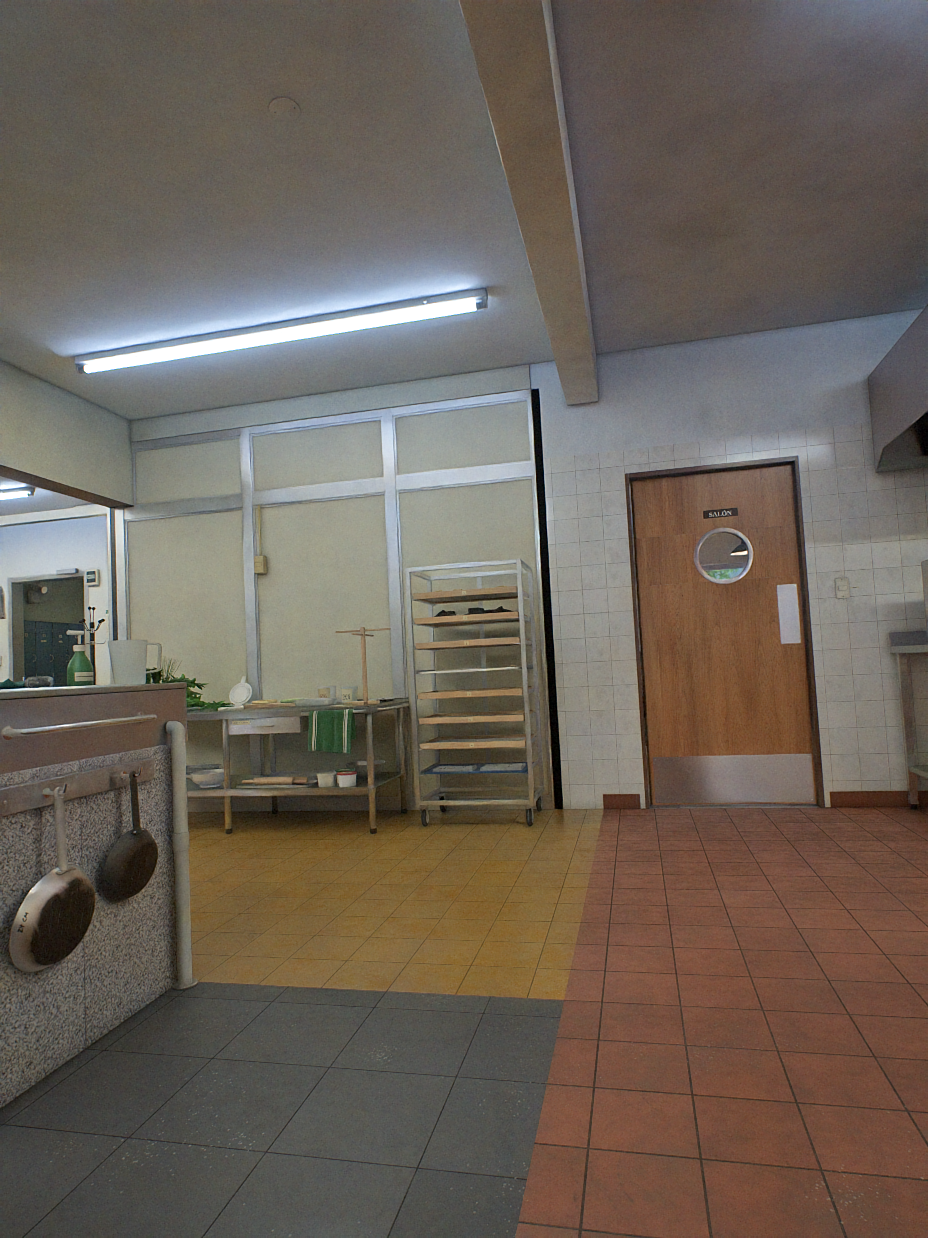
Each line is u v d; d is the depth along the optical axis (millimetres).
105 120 2510
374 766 4492
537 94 2103
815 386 4336
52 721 1800
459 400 4823
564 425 4659
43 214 2990
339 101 2479
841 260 3654
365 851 3735
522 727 4659
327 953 2390
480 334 4265
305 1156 1385
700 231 3344
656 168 2899
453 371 4776
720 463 4437
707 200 3119
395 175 2863
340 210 3061
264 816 4822
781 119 2667
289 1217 1230
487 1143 1396
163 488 5313
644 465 4537
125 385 4735
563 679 4593
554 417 4675
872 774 4181
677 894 2807
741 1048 1687
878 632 4205
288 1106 1549
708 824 3949
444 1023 1877
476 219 3170
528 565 4694
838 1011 1836
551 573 4638
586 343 3762
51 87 2361
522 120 2201
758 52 2364
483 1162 1343
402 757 4706
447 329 4182
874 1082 1529
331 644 4972
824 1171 1275
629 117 2619
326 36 2224
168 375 4614
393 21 2185
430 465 4869
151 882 2119
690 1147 1355
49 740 1787
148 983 2080
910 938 2272
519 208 2623
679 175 2948
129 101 2434
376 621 4907
